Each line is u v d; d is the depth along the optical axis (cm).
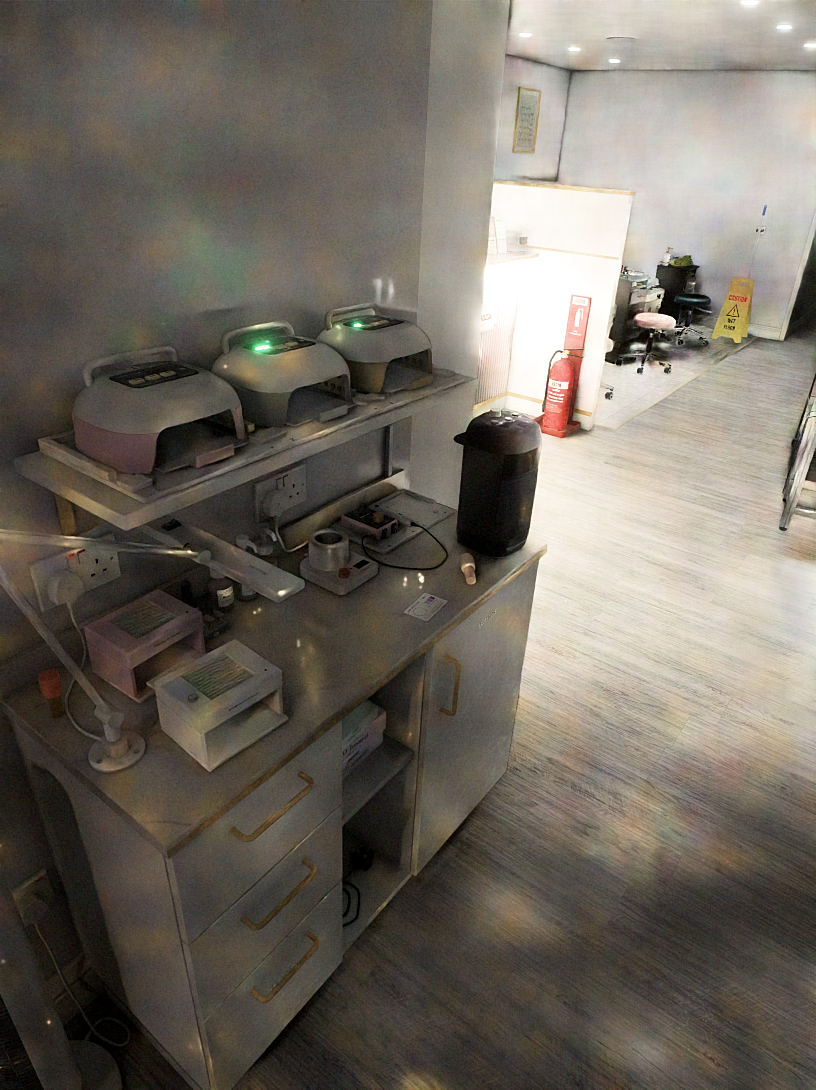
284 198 127.8
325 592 145.0
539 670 261.3
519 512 155.4
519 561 159.3
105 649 113.5
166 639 115.4
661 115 751.9
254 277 128.3
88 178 99.2
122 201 104.2
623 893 183.7
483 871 187.7
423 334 139.8
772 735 236.8
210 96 109.7
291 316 138.6
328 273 142.8
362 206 144.2
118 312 109.6
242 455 106.1
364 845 180.5
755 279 756.2
